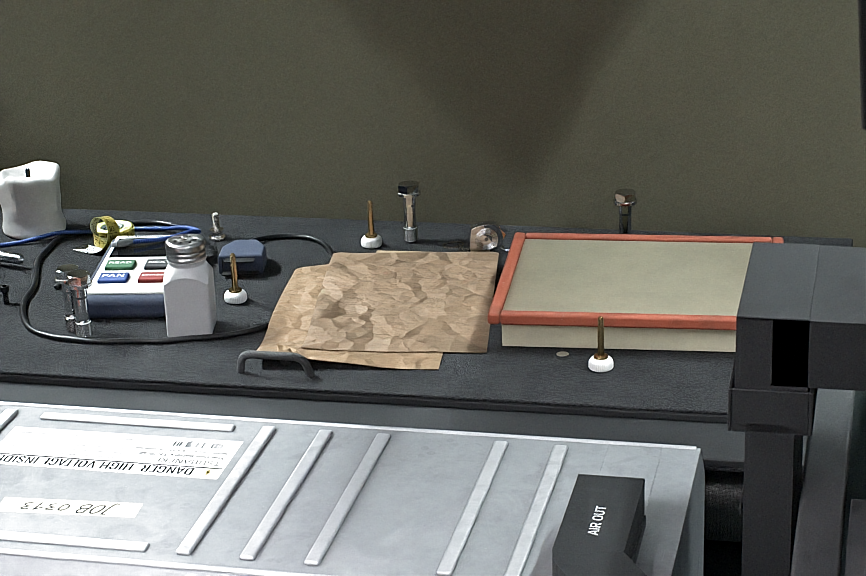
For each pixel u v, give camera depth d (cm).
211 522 157.0
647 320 192.9
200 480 164.2
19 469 167.2
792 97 223.3
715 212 230.5
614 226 233.9
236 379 193.0
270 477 164.3
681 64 224.5
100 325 207.0
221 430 172.6
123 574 151.6
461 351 197.0
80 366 197.3
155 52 237.8
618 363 193.4
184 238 202.1
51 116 244.1
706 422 183.4
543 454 166.4
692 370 191.3
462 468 164.6
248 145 239.9
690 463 164.0
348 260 220.0
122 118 242.1
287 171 240.1
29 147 246.4
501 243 221.8
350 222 233.7
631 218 220.5
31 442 171.9
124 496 162.0
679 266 207.0
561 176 232.9
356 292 211.2
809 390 144.7
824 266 148.4
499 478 162.7
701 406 183.7
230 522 157.3
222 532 155.8
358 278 215.0
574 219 234.6
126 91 240.6
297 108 236.7
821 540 138.4
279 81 235.8
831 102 222.5
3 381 197.3
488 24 227.6
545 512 157.0
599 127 229.5
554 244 214.2
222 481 163.9
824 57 220.7
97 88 241.3
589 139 230.3
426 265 217.9
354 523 156.4
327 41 232.6
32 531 157.0
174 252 200.4
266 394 191.7
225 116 239.1
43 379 196.2
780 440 142.1
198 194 243.9
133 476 165.3
